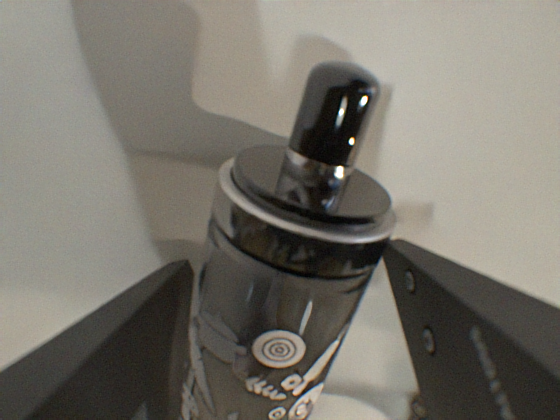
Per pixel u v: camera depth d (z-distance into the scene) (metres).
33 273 0.211
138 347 0.095
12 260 0.208
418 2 0.140
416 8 0.141
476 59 0.147
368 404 0.233
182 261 0.143
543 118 0.154
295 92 0.158
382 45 0.147
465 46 0.145
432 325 0.100
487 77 0.149
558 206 0.169
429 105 0.155
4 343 0.236
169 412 0.111
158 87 0.162
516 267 0.184
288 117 0.162
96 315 0.095
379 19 0.144
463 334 0.081
